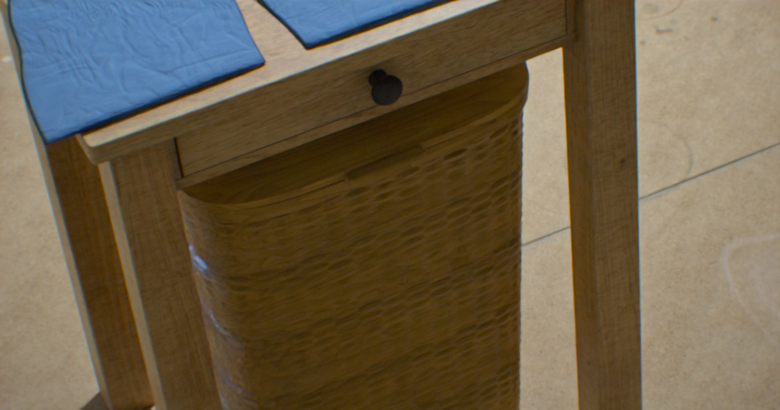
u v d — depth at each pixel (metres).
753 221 2.984
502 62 2.287
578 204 2.490
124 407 2.804
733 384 2.767
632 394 2.685
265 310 2.401
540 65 3.271
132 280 2.239
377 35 2.153
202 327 2.294
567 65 2.369
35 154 3.216
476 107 2.347
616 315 2.582
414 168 2.350
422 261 2.453
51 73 2.144
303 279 2.383
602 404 2.671
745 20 3.310
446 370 2.593
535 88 3.232
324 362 2.485
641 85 3.217
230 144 2.186
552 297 2.909
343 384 2.528
